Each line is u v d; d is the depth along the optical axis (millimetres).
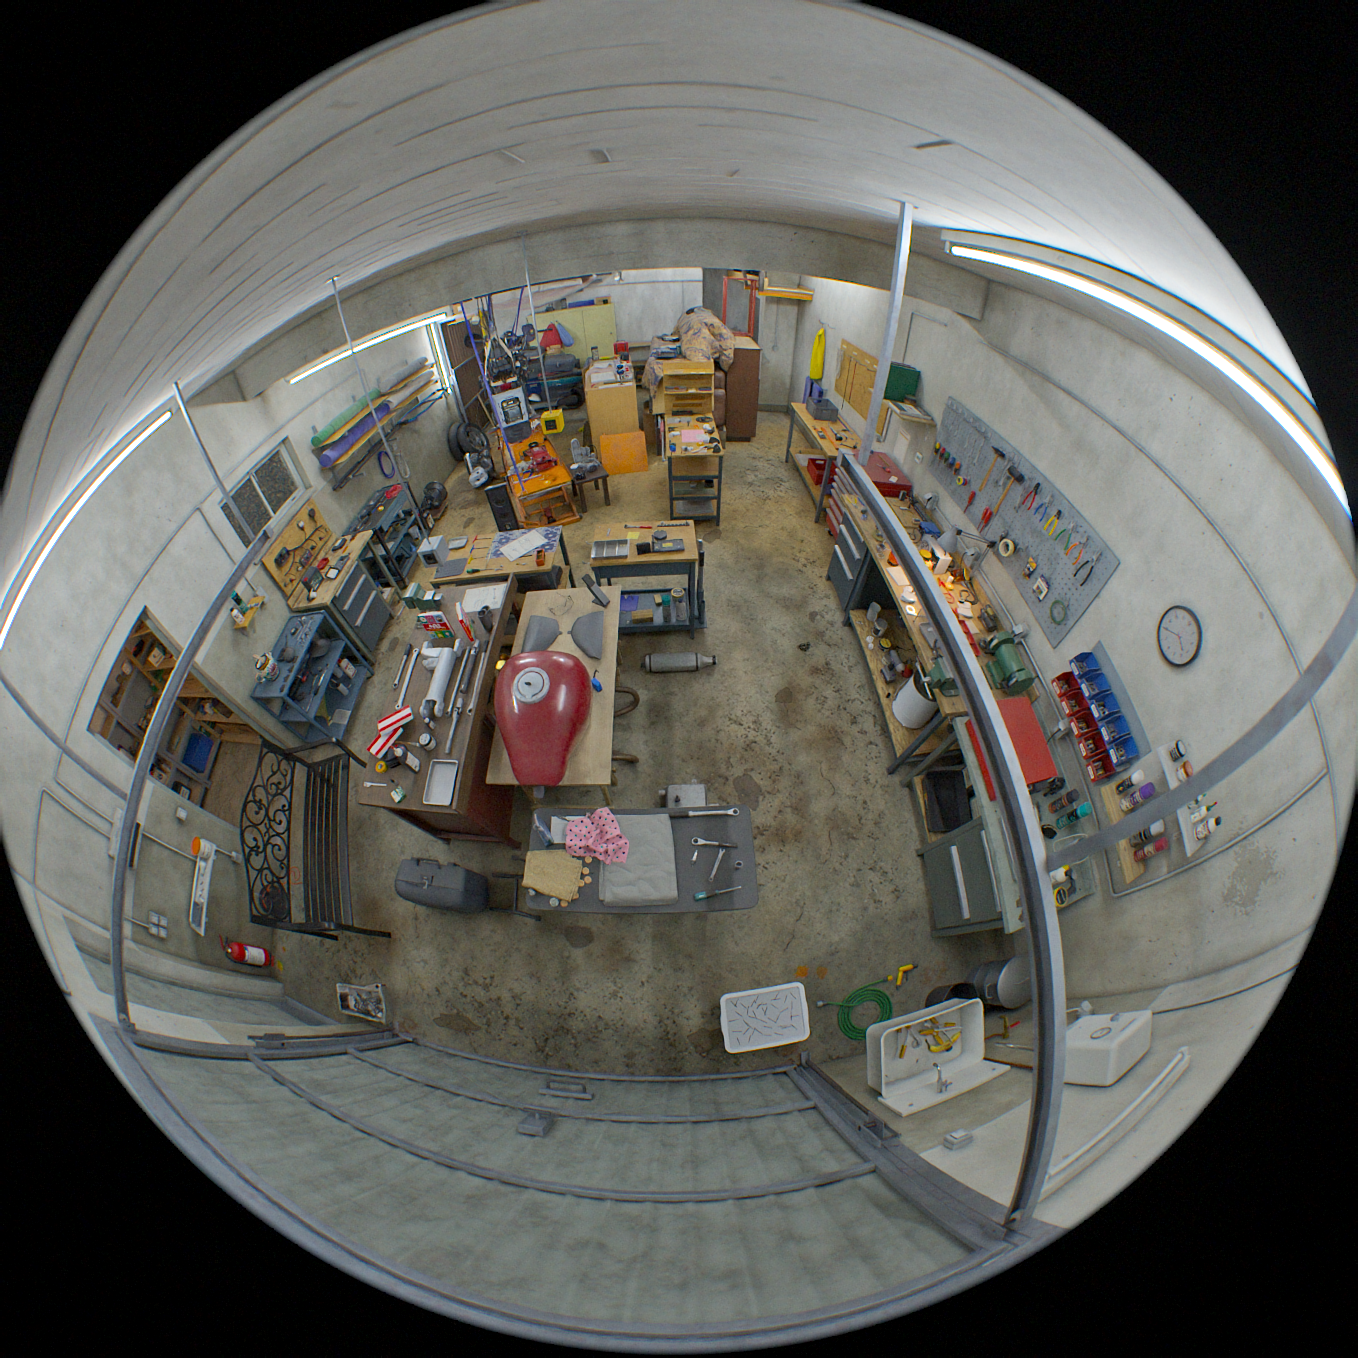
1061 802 1486
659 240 1500
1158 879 811
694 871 1698
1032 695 1907
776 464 5106
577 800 2642
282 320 926
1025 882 517
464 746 1836
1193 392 451
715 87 132
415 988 1833
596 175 512
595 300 5830
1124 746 1192
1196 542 707
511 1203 383
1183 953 491
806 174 460
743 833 1790
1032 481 1711
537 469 4012
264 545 1252
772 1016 1674
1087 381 1058
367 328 1618
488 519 4566
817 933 2091
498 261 1493
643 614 3290
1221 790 574
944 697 1971
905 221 535
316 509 2792
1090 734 1362
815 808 2559
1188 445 602
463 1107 942
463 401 5486
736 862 1657
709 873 1691
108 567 773
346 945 1926
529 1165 616
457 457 5416
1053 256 335
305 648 2395
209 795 2437
